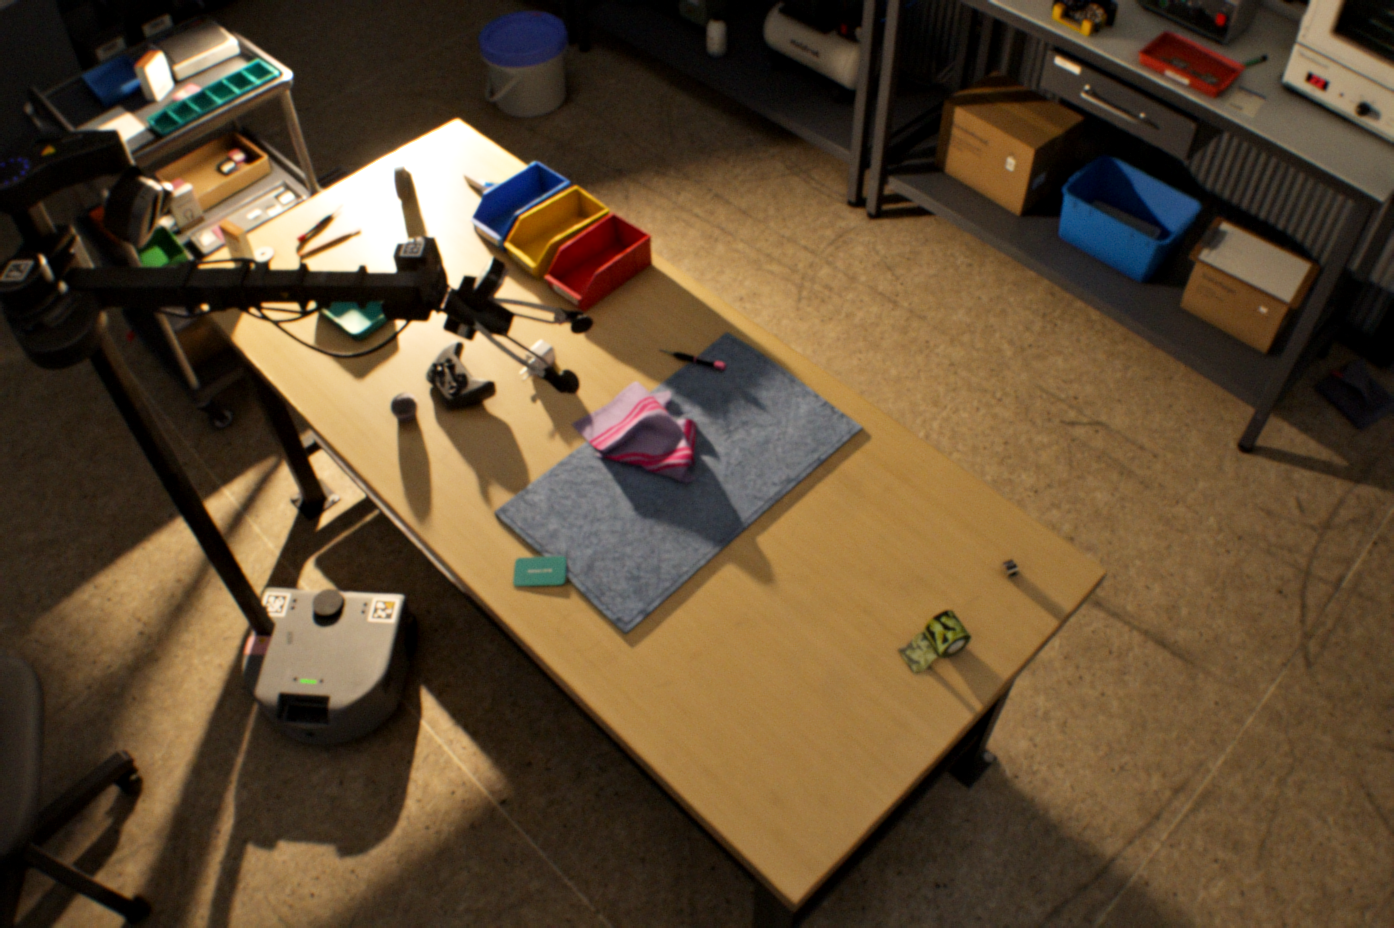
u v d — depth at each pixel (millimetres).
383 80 4076
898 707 1665
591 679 1697
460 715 2489
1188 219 3028
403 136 3845
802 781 1594
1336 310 3036
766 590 1794
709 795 1582
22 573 2717
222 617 2643
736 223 3526
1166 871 2250
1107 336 3219
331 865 2270
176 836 2298
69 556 2751
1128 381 3109
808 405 2029
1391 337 3057
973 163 3305
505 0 4432
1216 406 3052
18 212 1469
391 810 2348
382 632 2436
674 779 1597
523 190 2383
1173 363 3153
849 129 3557
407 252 1568
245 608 2336
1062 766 2404
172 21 3874
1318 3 2270
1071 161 3316
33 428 3024
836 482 1927
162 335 3027
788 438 1982
